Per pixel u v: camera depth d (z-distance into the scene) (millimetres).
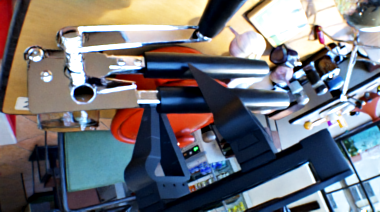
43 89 120
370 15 228
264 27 344
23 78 272
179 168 165
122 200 809
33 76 120
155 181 132
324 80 1687
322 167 93
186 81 279
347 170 87
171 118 311
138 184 132
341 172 88
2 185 2778
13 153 1995
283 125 2923
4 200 3622
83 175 726
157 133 155
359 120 2328
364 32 478
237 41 291
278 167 102
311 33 434
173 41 136
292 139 2829
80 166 726
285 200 90
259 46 290
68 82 128
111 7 230
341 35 489
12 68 248
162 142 170
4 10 593
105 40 118
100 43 116
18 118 1508
